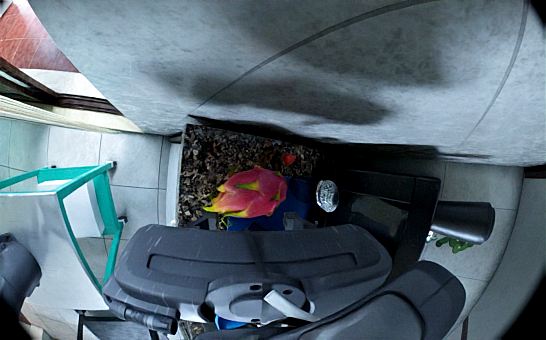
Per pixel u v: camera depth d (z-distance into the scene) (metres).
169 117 0.271
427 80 0.057
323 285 0.068
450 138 0.134
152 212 0.921
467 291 0.156
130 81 0.104
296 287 0.072
